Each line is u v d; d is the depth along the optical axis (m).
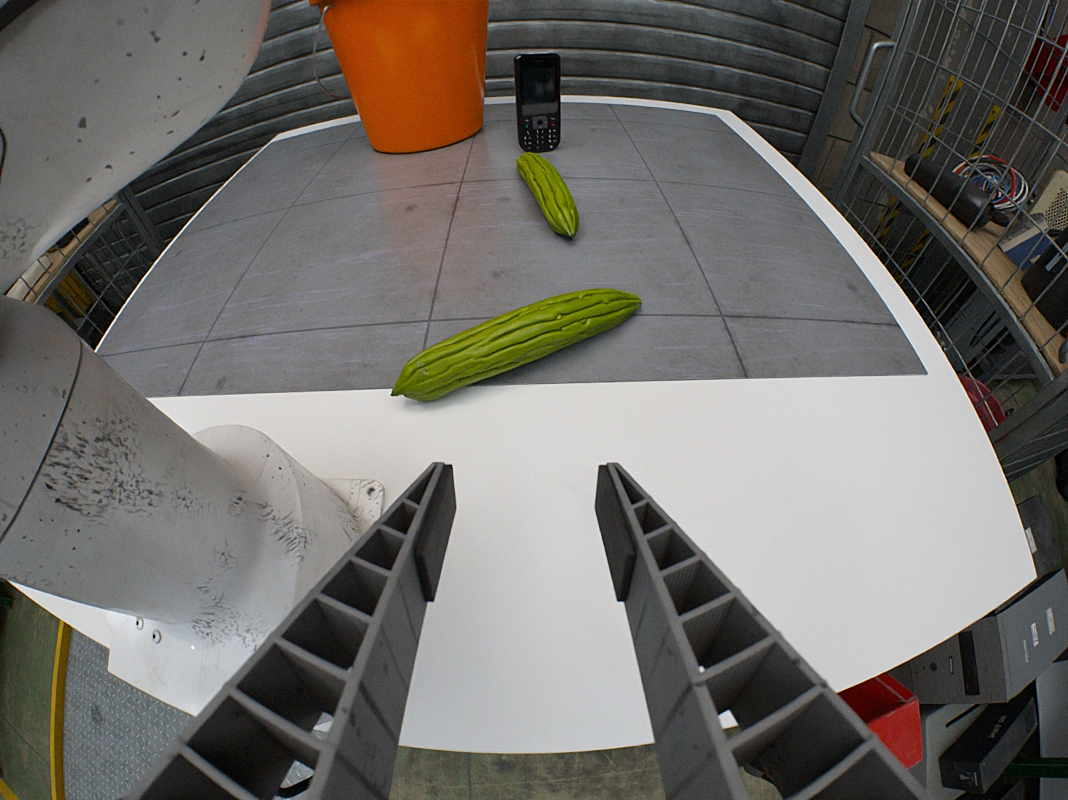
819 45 0.651
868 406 0.254
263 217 0.424
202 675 0.100
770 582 0.189
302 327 0.302
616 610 0.187
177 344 0.300
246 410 0.259
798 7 0.580
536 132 0.452
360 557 0.061
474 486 0.228
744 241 0.365
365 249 0.360
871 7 0.540
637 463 0.235
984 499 0.198
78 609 0.153
